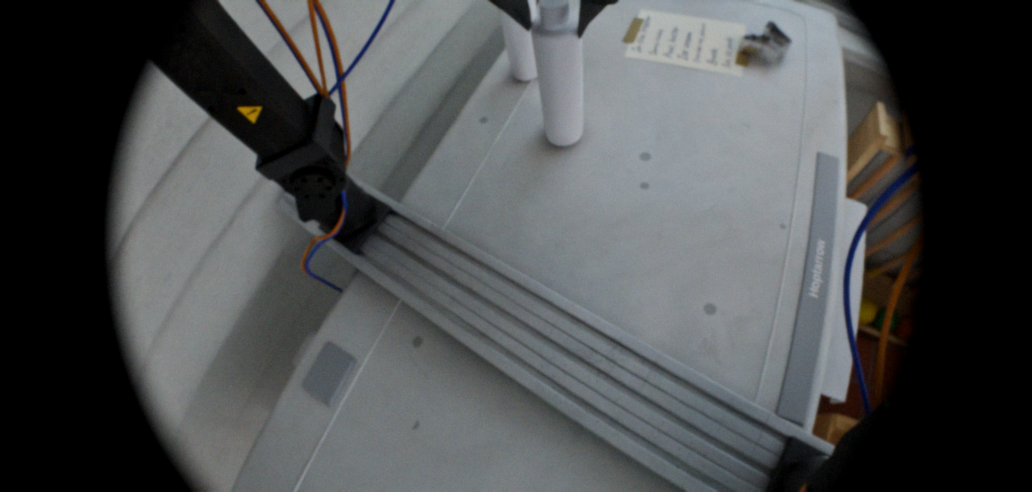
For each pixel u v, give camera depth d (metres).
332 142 0.322
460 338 0.344
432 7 0.618
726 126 0.436
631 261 0.381
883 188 0.828
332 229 0.390
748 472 0.255
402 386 0.363
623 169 0.433
